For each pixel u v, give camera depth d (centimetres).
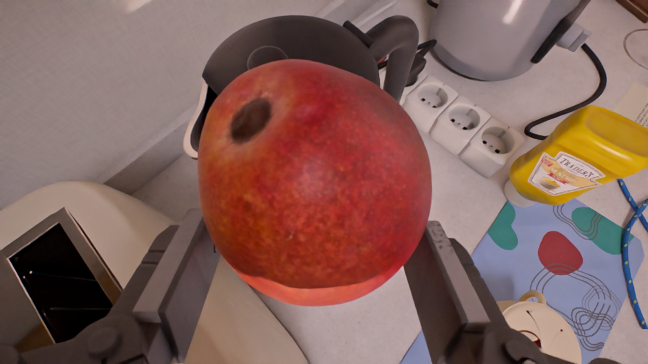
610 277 35.3
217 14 33.6
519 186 35.6
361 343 33.2
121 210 19.8
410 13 52.2
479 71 43.7
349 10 48.8
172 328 6.8
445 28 43.2
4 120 25.4
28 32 22.9
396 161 6.4
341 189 5.8
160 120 37.3
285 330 31.8
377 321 34.1
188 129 18.9
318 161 5.6
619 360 32.3
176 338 7.0
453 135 39.0
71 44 25.4
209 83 19.7
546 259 36.2
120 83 30.6
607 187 39.7
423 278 8.9
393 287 35.4
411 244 7.2
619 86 45.8
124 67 29.9
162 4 28.6
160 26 29.8
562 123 28.4
